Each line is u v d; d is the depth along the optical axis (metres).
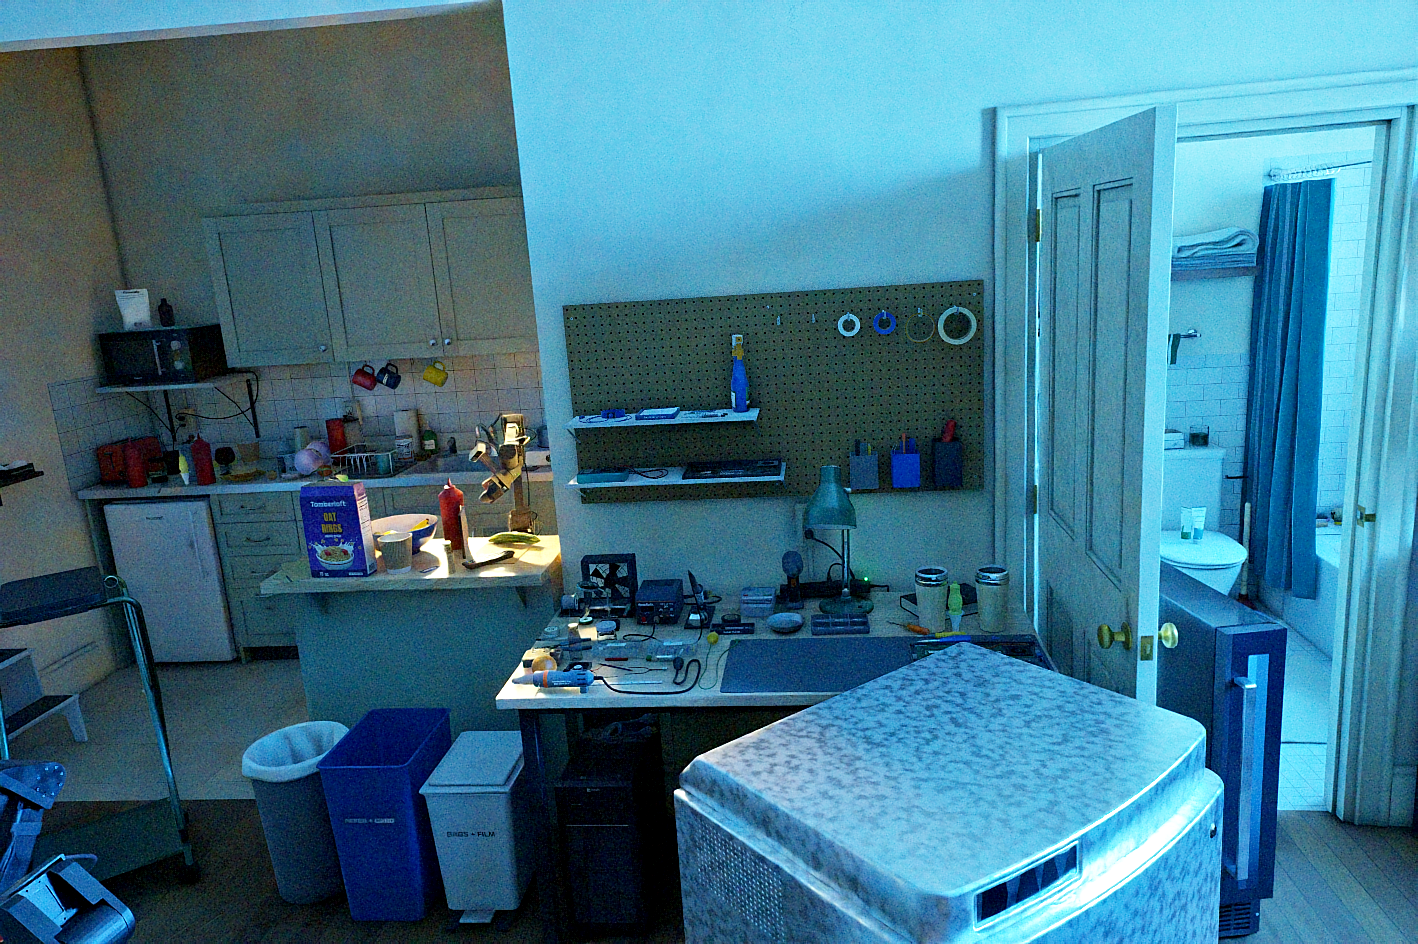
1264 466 4.459
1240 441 4.692
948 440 2.886
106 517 4.723
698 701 2.419
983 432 2.902
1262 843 2.489
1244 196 4.455
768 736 1.795
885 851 1.440
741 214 2.858
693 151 2.834
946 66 2.713
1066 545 2.637
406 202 4.534
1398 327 2.726
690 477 2.825
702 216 2.871
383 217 4.568
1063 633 2.737
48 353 4.593
